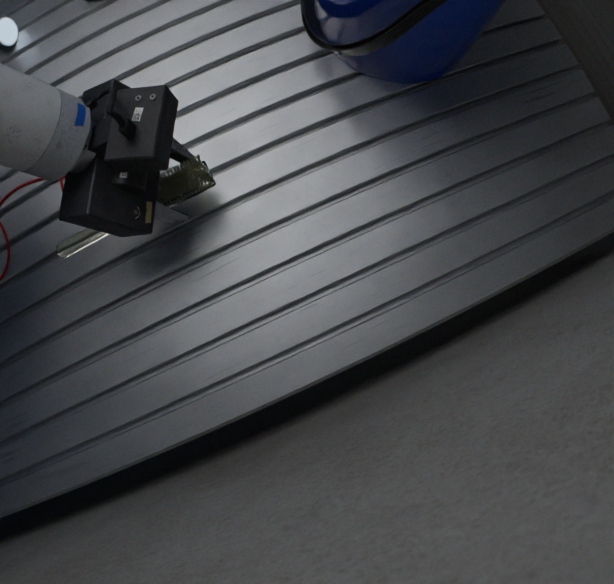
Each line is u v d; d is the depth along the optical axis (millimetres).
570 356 349
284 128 634
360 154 633
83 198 435
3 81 325
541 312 571
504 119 639
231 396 616
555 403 280
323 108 636
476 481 238
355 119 636
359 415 537
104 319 619
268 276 636
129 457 610
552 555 145
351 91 638
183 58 639
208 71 638
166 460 902
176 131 633
